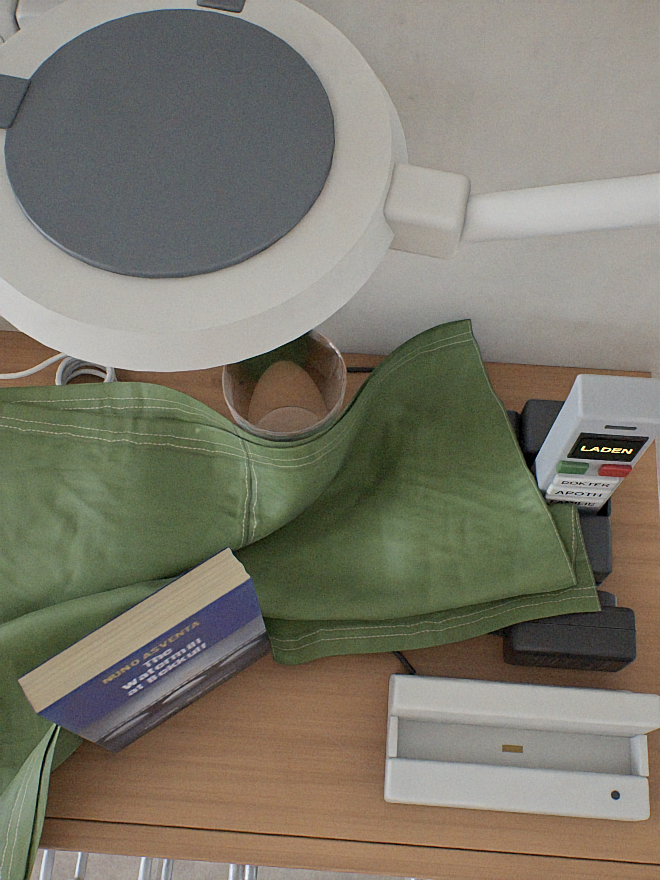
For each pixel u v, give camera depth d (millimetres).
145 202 341
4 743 609
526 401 649
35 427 625
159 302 330
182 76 362
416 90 470
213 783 603
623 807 570
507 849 589
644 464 683
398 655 626
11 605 629
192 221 338
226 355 334
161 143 350
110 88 360
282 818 595
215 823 594
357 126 358
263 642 598
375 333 687
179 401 619
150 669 496
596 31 429
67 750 590
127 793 600
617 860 588
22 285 332
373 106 361
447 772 577
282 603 605
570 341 678
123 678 480
